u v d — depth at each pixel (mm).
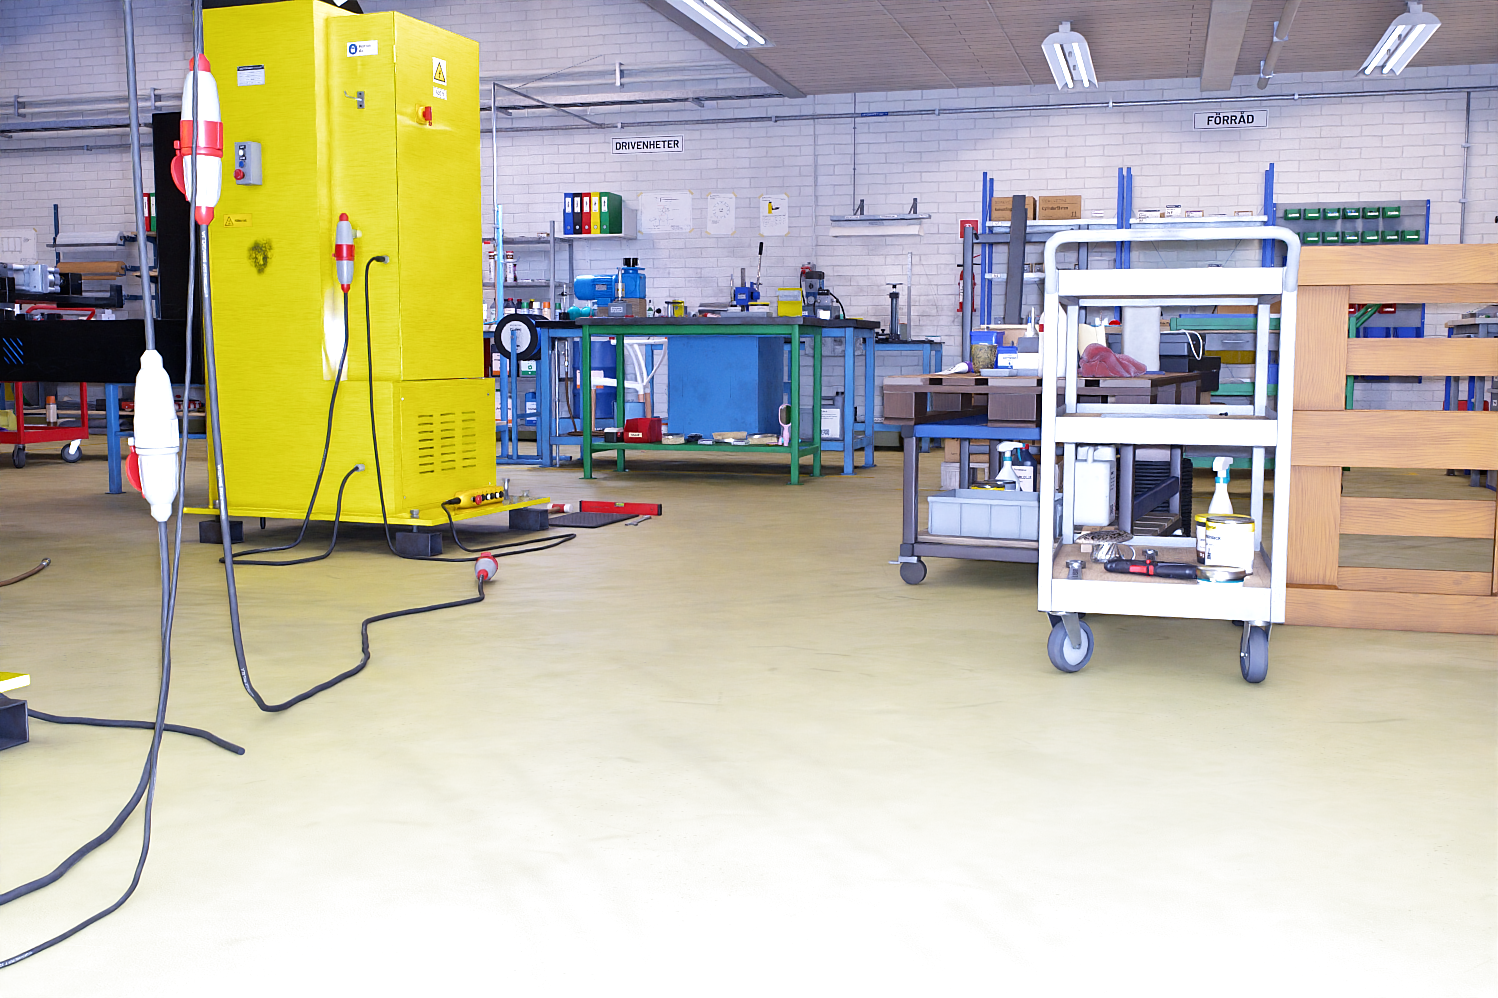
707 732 2822
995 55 9514
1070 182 10567
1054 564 3659
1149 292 3156
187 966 1752
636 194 11466
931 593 4425
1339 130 10052
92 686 3195
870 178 10957
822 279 10683
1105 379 4257
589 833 2234
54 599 4294
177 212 5758
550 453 9077
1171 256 10427
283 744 2731
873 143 10926
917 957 1781
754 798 2409
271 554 5234
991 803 2384
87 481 8059
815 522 6221
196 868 2081
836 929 1867
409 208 5339
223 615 4043
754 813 2331
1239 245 10296
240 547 5415
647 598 4328
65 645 3633
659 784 2485
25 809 2345
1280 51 8938
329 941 1826
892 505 6898
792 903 1954
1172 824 2281
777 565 4989
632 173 11459
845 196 11020
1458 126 9850
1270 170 9777
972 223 10781
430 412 5501
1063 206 10192
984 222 10318
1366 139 10011
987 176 10723
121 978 1718
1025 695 3127
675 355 8831
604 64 11437
